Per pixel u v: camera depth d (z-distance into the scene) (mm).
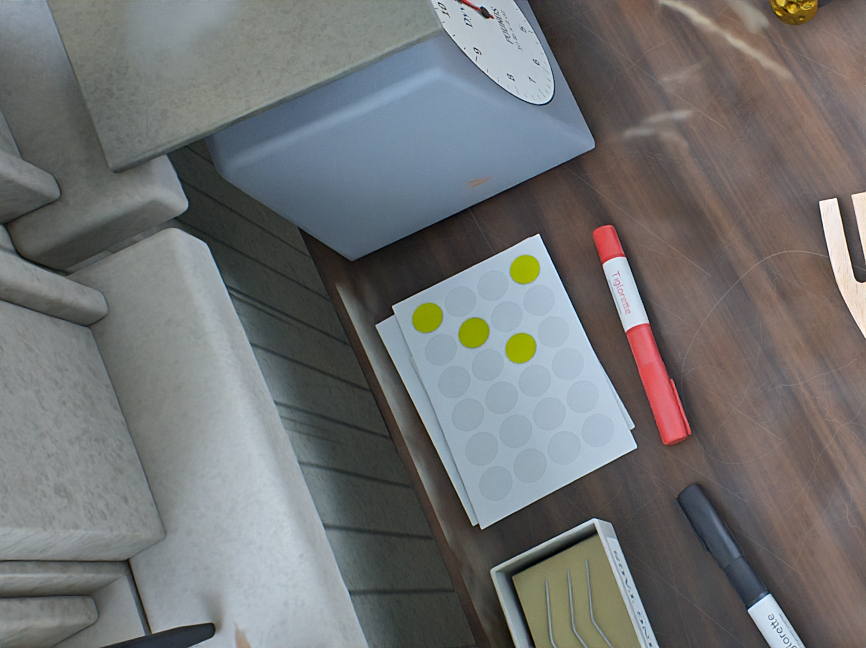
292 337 746
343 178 577
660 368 622
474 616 606
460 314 657
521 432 632
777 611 579
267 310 729
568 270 660
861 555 595
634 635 574
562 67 701
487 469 628
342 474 702
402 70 533
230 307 497
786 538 601
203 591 442
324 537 463
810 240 650
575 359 641
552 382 639
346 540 657
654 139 680
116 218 499
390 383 650
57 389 433
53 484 402
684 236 659
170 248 487
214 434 460
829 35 689
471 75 559
